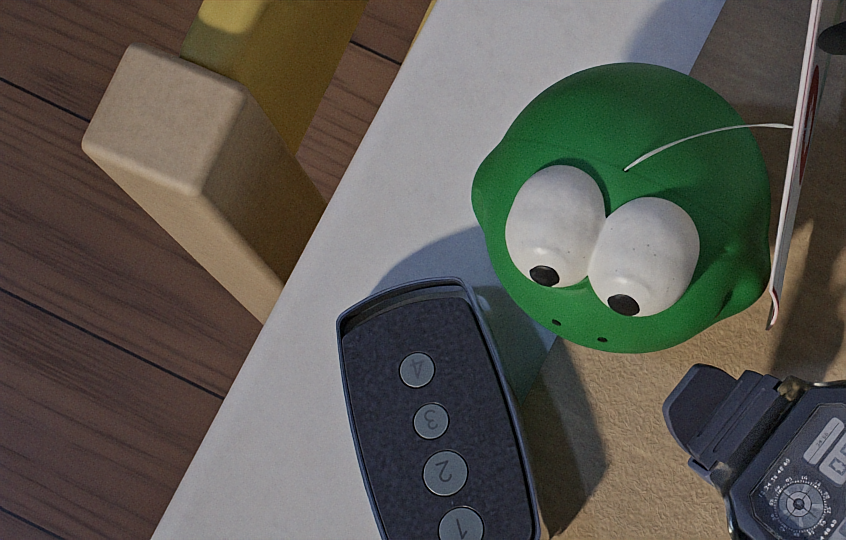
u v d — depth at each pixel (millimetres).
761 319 535
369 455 519
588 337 502
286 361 539
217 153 530
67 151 1066
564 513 526
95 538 1027
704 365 505
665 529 525
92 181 1063
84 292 1052
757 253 502
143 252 1056
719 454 485
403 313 528
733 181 493
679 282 480
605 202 483
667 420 504
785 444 478
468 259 544
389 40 1077
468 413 520
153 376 1043
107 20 1080
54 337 1047
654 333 498
